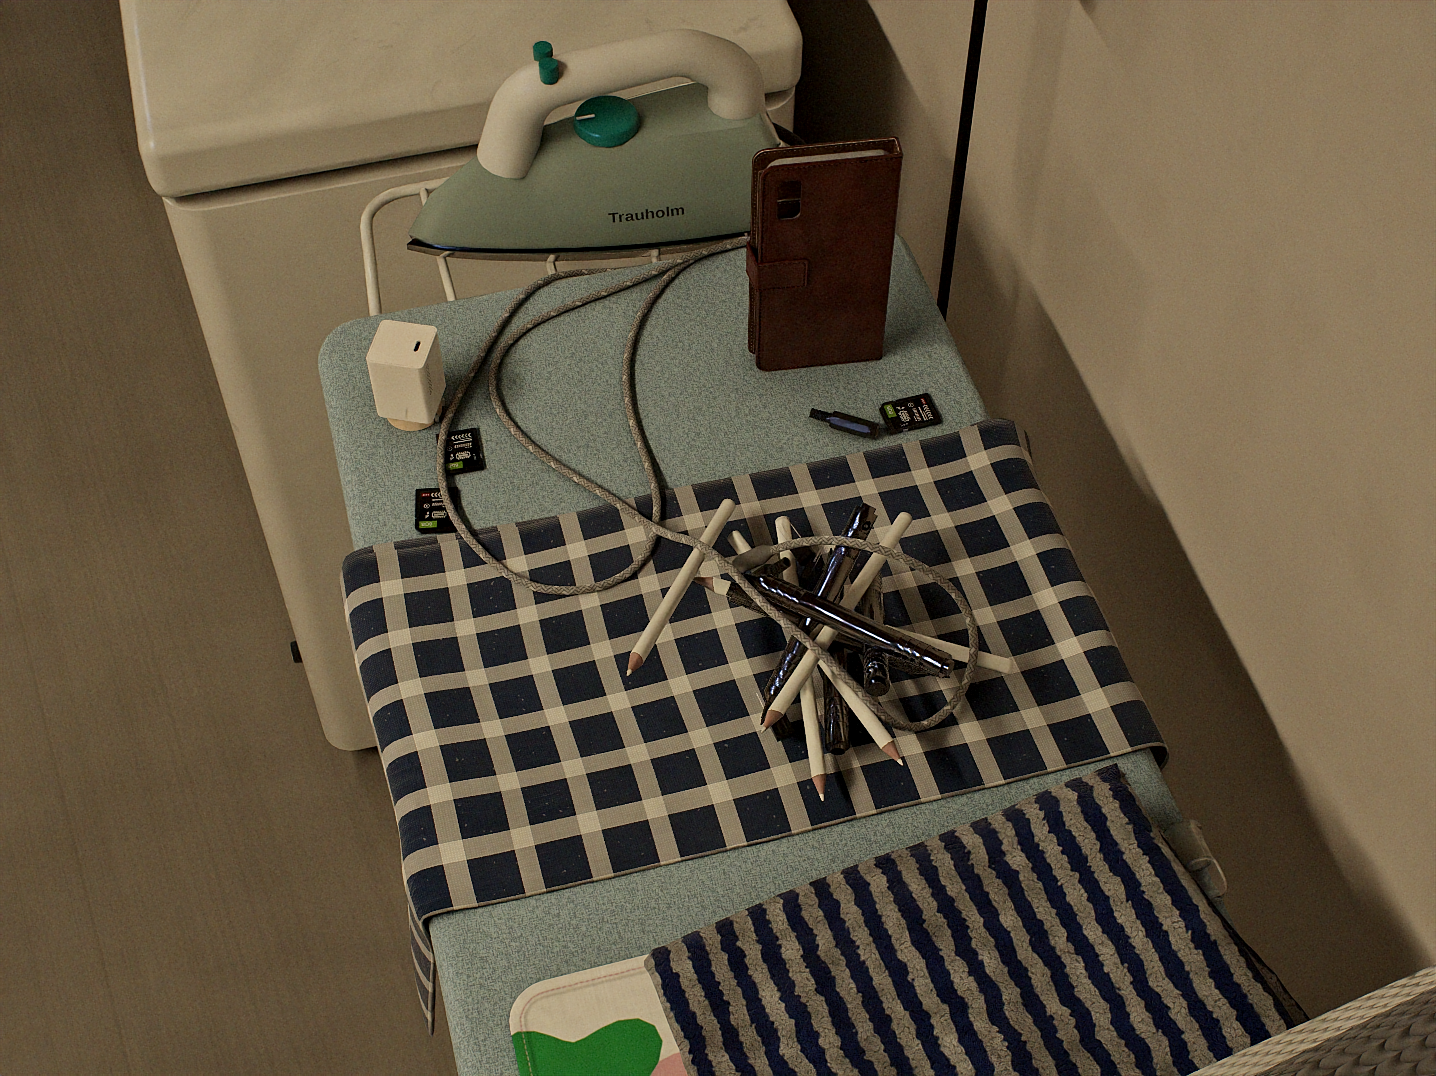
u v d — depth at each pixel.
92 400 2.296
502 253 1.215
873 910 0.890
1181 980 0.839
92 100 2.633
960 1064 0.843
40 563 2.146
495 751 0.972
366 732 1.926
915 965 0.869
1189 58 1.024
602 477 1.087
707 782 0.962
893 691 0.996
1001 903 0.886
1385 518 0.924
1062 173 1.231
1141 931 0.856
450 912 0.921
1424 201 0.834
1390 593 0.934
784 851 0.941
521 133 1.154
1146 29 1.067
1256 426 1.038
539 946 0.910
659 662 1.007
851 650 0.980
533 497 1.078
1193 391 1.107
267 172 1.348
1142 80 1.086
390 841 1.933
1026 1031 0.848
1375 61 0.849
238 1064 1.789
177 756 1.993
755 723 0.984
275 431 1.553
